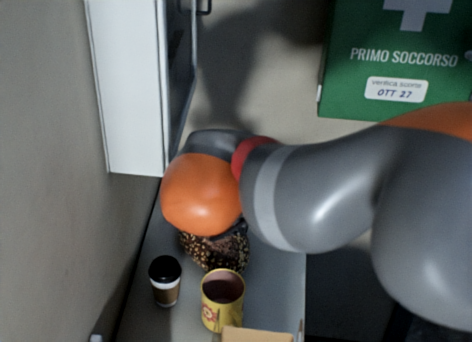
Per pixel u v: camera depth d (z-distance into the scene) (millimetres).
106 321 1140
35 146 715
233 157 822
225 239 1282
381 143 650
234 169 823
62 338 887
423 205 555
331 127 1505
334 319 2008
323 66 1273
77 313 950
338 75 1250
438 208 549
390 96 1264
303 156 712
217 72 1449
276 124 1523
